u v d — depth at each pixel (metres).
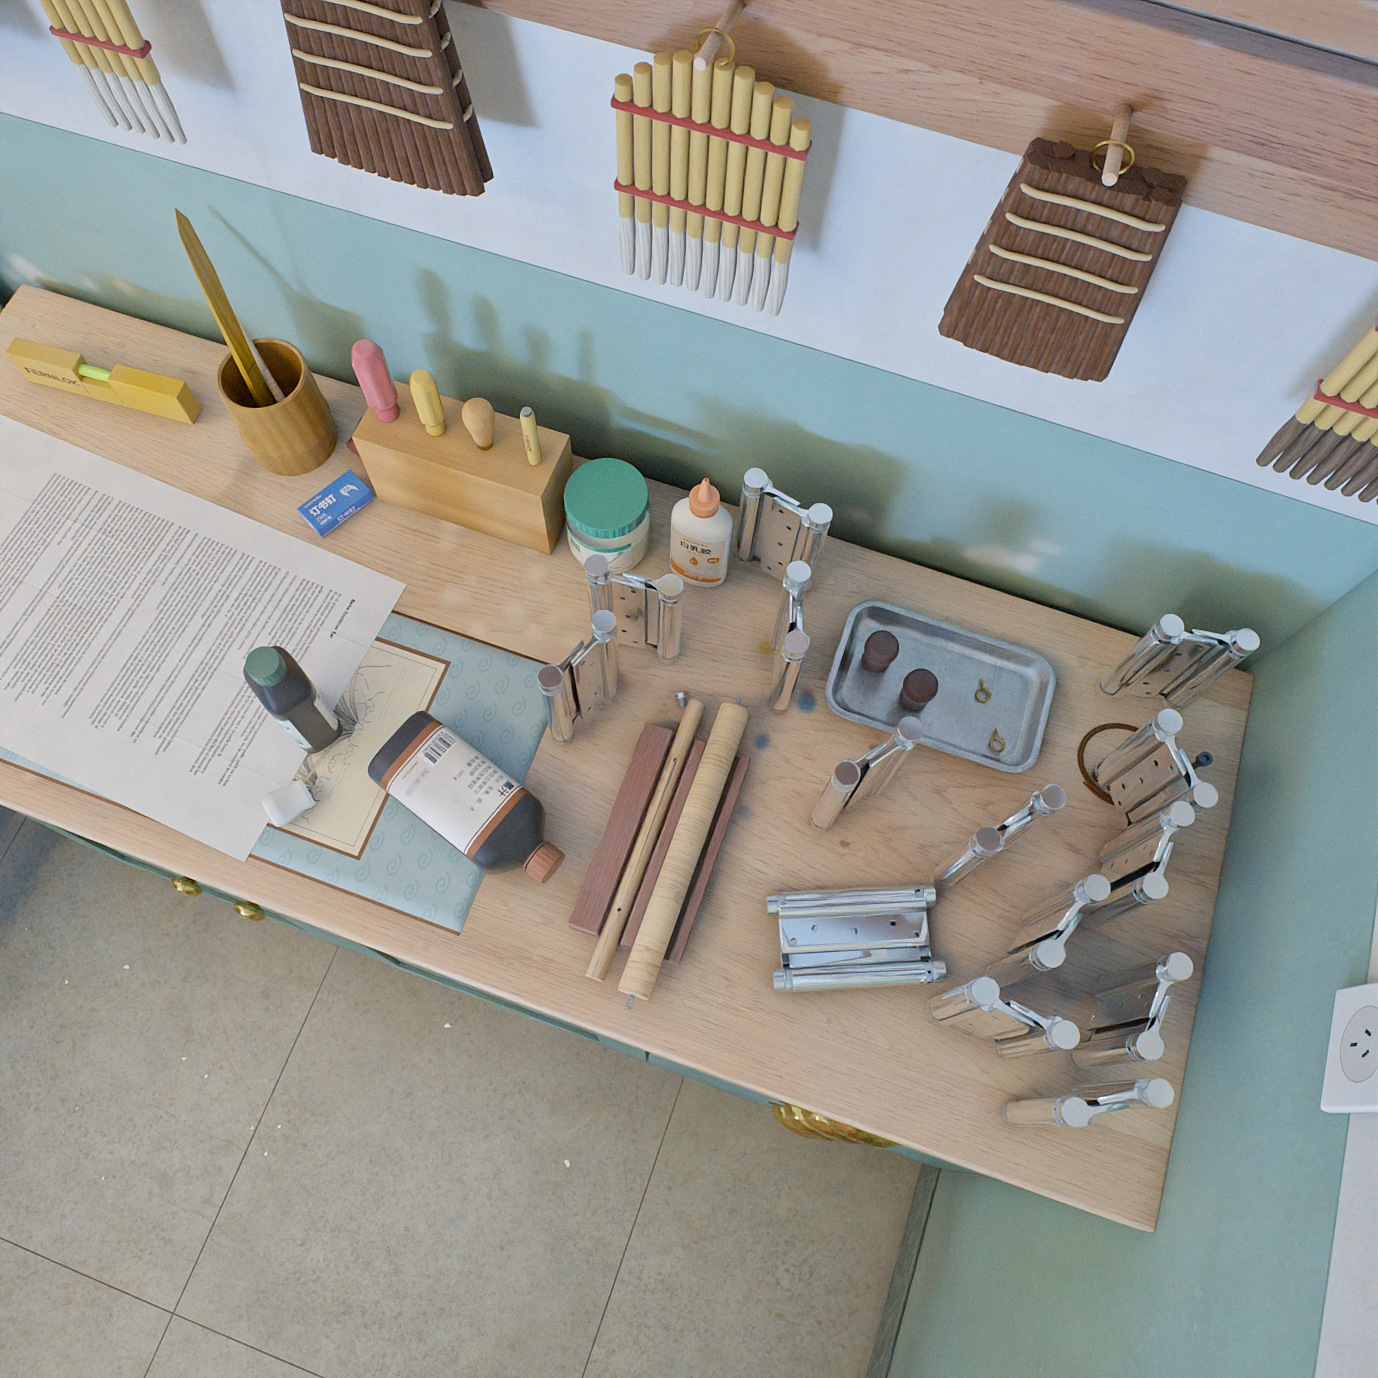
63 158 1.013
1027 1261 1.155
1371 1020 0.698
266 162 0.926
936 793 1.033
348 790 1.019
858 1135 1.025
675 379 1.007
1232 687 1.080
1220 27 0.561
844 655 1.067
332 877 0.990
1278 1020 0.825
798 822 1.020
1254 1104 0.818
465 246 0.937
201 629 1.073
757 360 0.944
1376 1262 0.628
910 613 1.075
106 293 1.213
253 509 1.123
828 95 0.663
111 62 0.776
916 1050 0.949
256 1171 1.673
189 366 1.185
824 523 0.962
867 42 0.623
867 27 0.614
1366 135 0.570
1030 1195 1.213
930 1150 0.921
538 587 1.099
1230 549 0.951
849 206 0.762
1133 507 0.946
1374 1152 0.664
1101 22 0.567
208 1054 1.732
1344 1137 0.696
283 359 1.091
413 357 1.122
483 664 1.068
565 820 1.015
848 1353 1.605
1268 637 1.048
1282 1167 0.753
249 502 1.126
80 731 1.032
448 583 1.098
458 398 1.164
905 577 1.114
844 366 0.912
